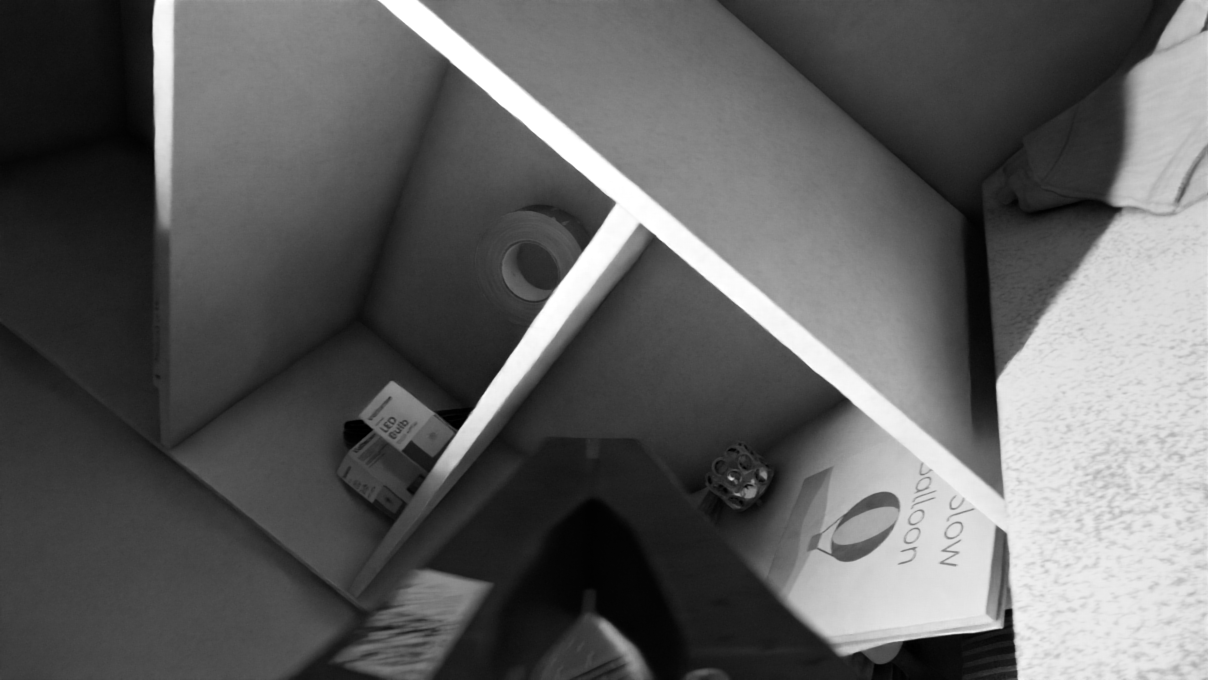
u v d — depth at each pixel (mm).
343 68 576
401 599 80
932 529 433
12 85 863
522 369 441
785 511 676
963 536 403
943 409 353
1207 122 303
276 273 738
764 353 770
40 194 933
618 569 102
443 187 841
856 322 360
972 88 549
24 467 811
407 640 74
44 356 828
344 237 821
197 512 880
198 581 836
